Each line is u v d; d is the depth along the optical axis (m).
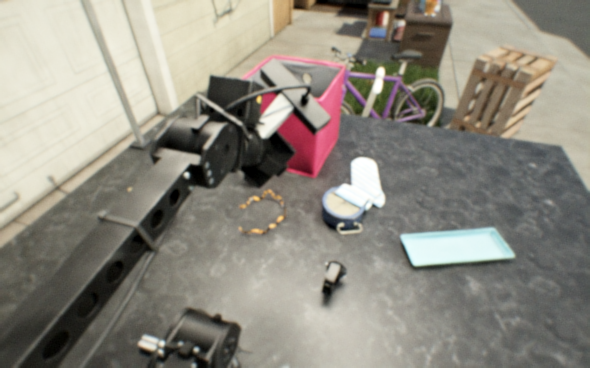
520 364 0.595
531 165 1.068
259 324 0.652
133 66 2.483
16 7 1.659
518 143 1.171
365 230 0.846
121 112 2.464
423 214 0.892
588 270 0.752
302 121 0.447
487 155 1.112
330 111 0.983
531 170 1.047
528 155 1.112
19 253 0.787
